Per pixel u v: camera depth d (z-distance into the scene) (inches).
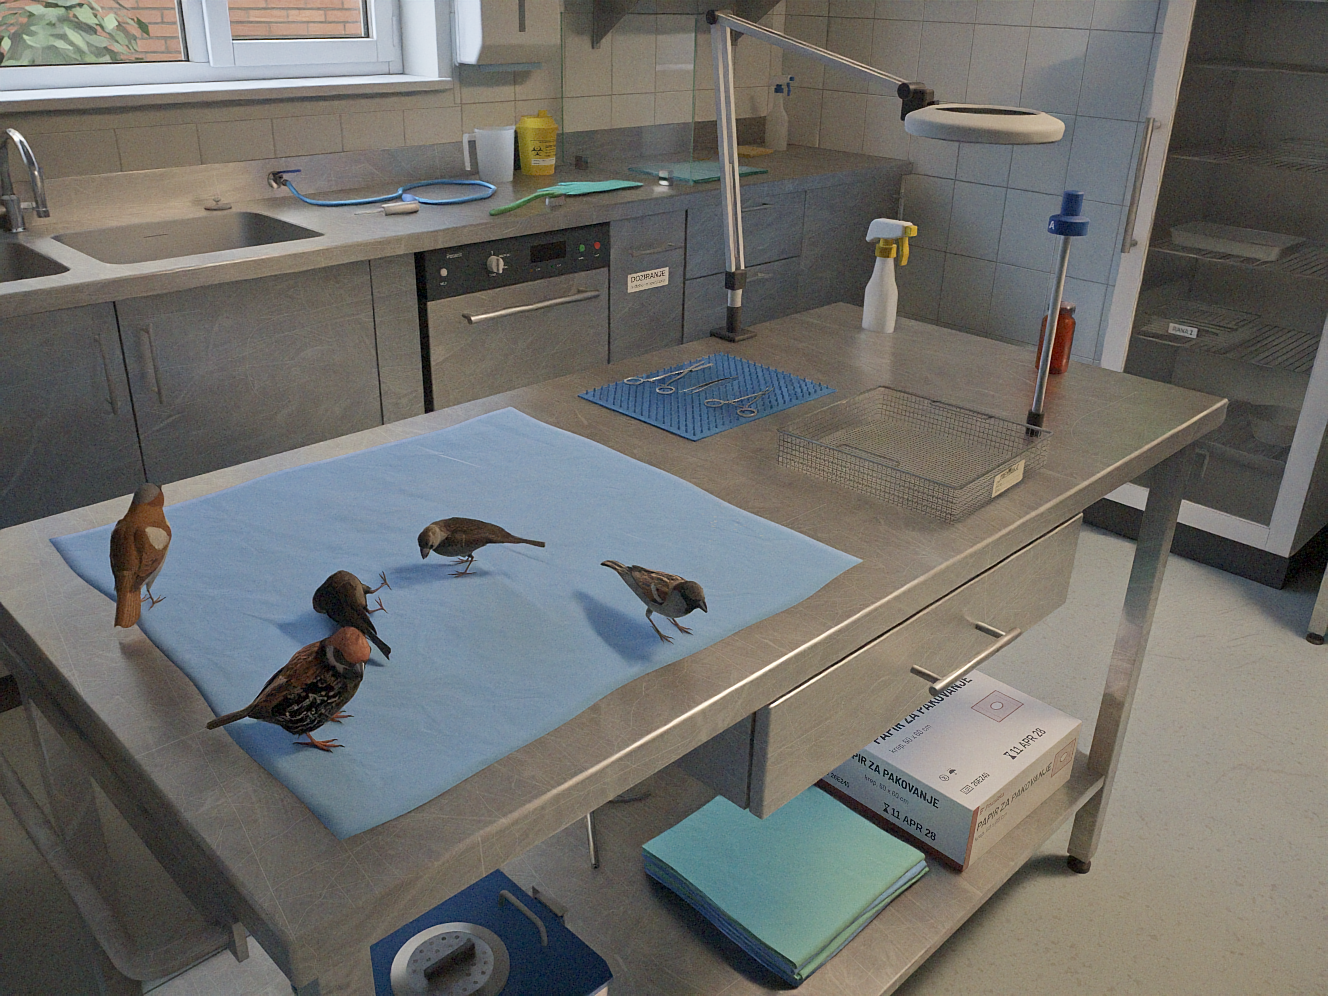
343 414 103.69
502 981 51.96
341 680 32.22
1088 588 116.86
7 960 69.09
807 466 53.42
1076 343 144.87
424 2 123.92
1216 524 117.98
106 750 34.10
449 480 51.09
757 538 46.48
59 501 87.67
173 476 93.78
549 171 133.96
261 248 94.14
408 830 29.98
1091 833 76.79
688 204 125.03
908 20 149.02
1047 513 50.48
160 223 104.19
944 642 46.93
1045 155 140.75
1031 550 50.50
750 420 58.93
